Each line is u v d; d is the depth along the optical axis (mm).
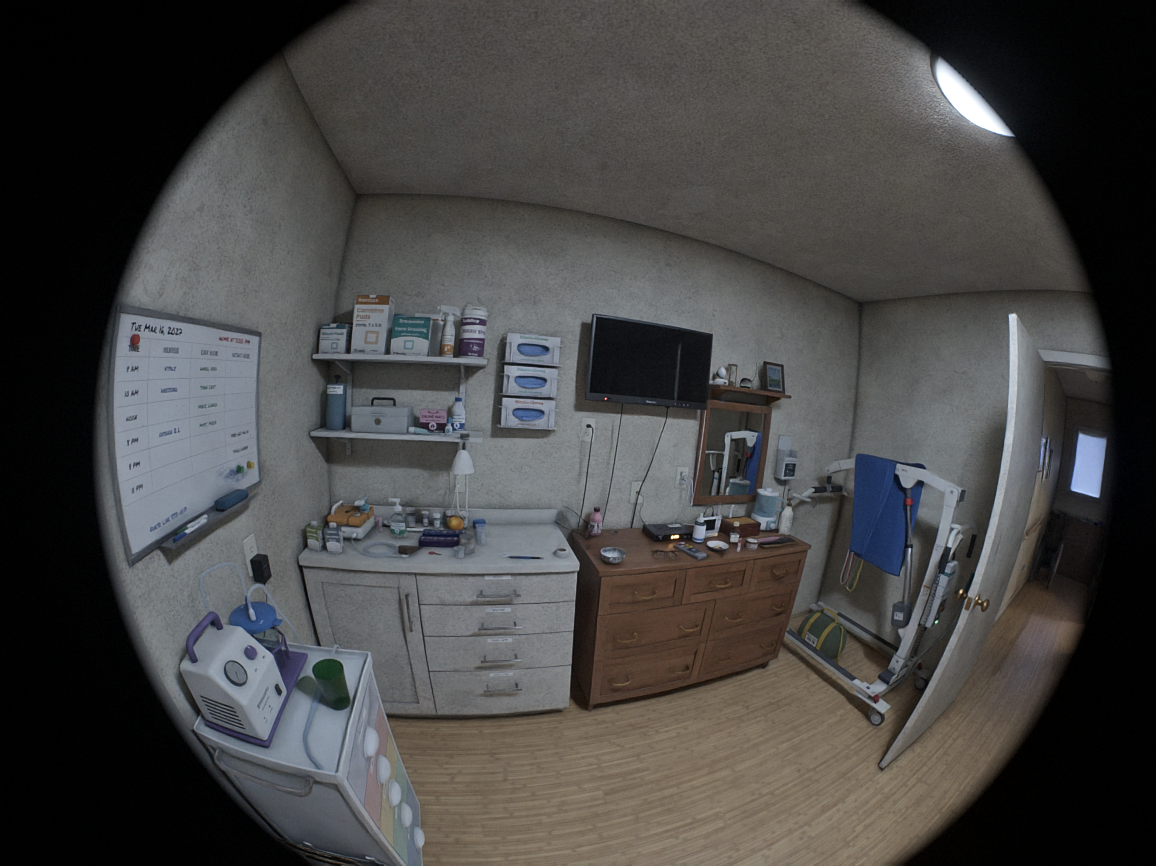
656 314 1891
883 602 2094
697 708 1700
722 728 1542
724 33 514
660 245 1838
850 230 1389
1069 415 2617
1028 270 941
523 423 1690
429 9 409
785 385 2222
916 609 1518
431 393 1618
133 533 305
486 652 1402
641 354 1782
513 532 1686
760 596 1800
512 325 1684
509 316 1673
